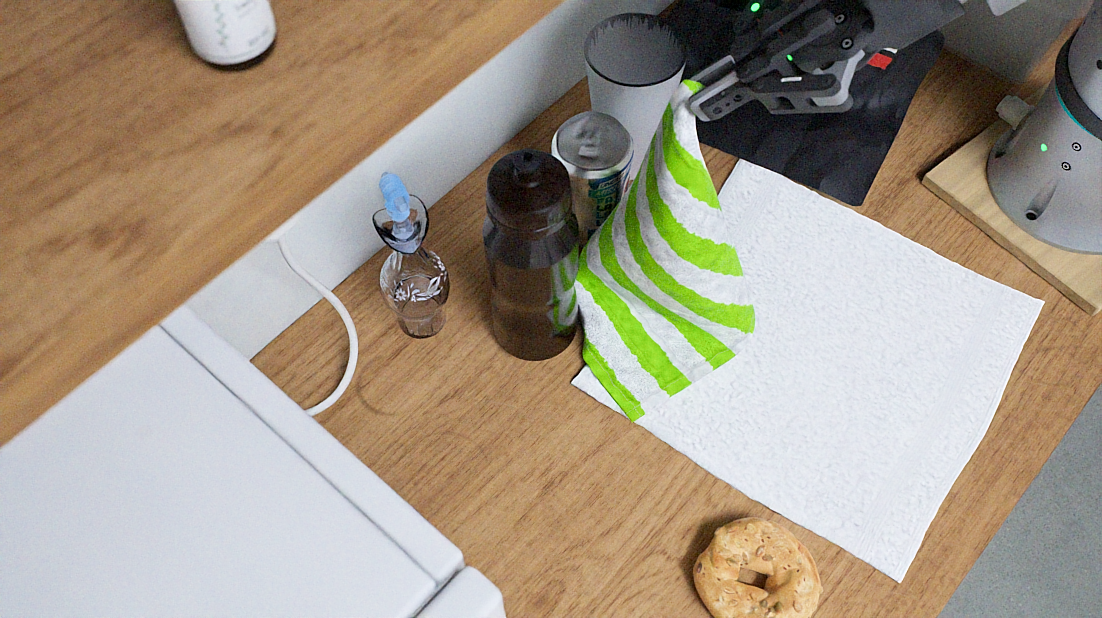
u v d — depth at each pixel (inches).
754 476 33.84
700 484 33.90
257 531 22.16
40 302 14.44
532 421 35.17
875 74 41.42
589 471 34.20
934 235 38.90
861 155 40.35
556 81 42.01
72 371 14.68
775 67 26.90
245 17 15.84
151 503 22.52
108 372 24.23
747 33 27.79
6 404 14.07
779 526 32.03
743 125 41.19
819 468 33.94
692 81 28.16
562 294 33.32
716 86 27.72
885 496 33.41
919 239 38.82
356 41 16.98
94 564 21.84
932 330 36.60
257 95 16.40
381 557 21.82
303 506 22.43
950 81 42.92
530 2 18.14
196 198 15.35
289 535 22.10
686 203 30.53
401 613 21.23
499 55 37.80
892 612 31.65
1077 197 36.44
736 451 34.31
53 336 14.15
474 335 36.96
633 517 33.35
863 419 34.84
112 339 14.93
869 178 40.09
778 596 30.89
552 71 41.32
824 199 39.65
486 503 33.68
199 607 21.33
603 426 35.04
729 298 34.17
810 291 37.51
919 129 41.60
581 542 32.95
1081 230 37.18
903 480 33.71
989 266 38.14
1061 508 70.42
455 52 17.29
